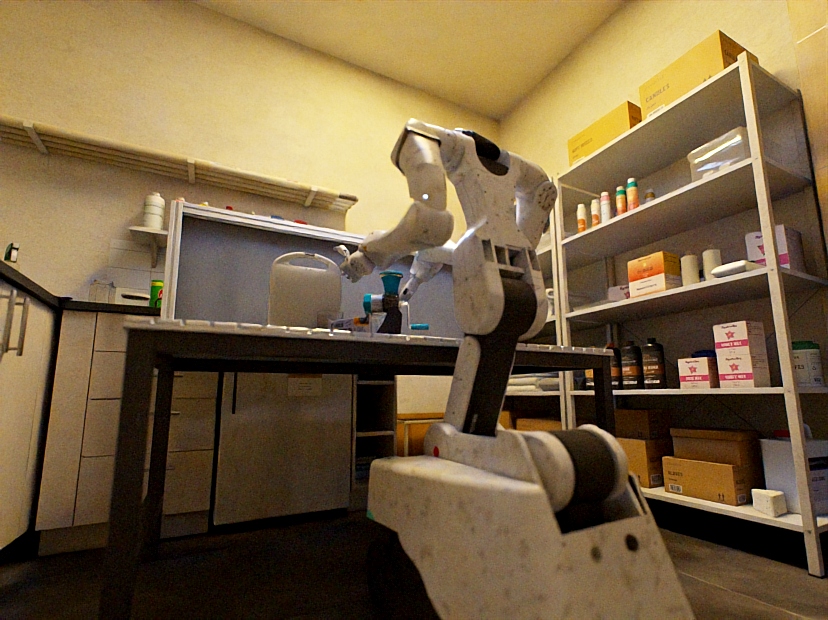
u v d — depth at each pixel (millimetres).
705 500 1540
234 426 1678
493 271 995
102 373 1512
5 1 2003
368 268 1227
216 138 2378
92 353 1511
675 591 773
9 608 1064
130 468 807
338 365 1748
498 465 849
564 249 2186
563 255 2176
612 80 2478
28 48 2020
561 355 1414
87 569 1303
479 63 2887
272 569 1291
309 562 1342
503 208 1108
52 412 1431
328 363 1729
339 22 2561
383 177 2867
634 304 1821
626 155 2023
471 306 1018
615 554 744
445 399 2857
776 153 1718
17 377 1229
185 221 1598
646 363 1779
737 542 1488
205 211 1604
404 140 997
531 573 683
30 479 1376
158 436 1412
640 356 1861
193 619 1004
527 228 1294
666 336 2084
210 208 1606
